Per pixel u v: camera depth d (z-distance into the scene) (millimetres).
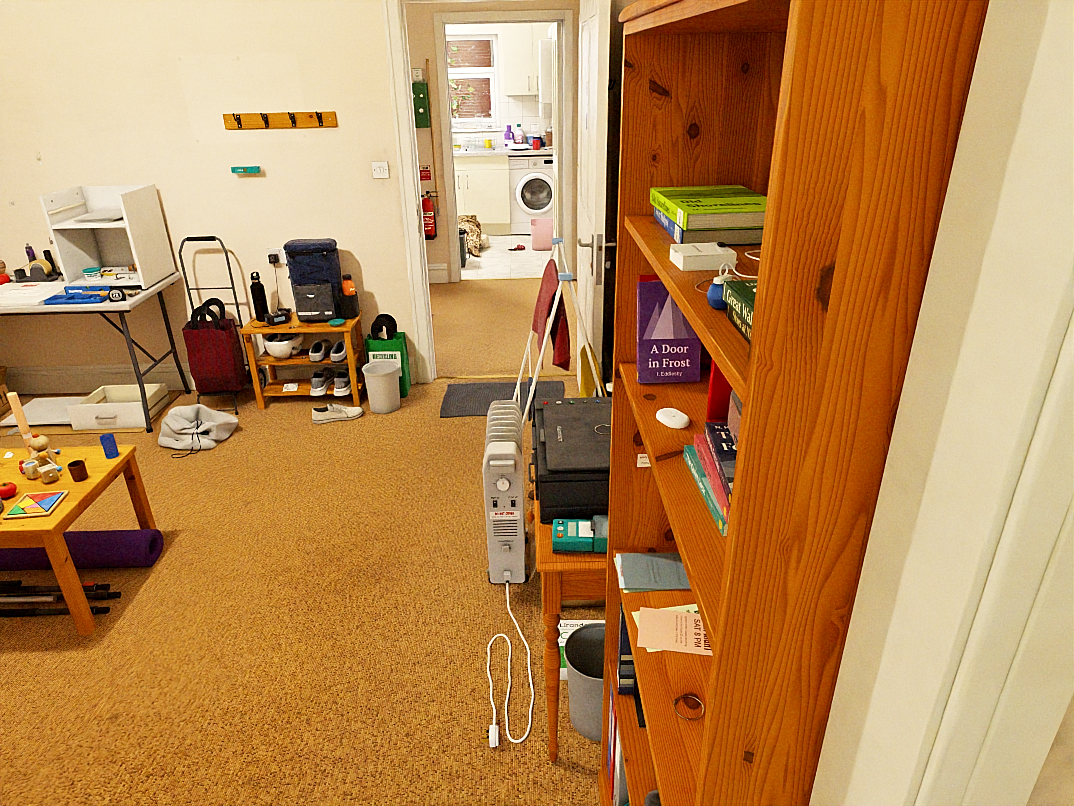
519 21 5515
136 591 2646
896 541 519
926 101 453
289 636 2420
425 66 5596
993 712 462
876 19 433
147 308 4115
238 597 2605
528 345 3211
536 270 6648
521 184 7721
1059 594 414
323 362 3968
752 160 1216
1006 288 394
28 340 4186
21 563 2712
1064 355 361
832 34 436
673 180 1228
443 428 3787
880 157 467
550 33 6653
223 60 3568
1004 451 399
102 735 2073
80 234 3744
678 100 1173
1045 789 515
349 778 1932
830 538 599
